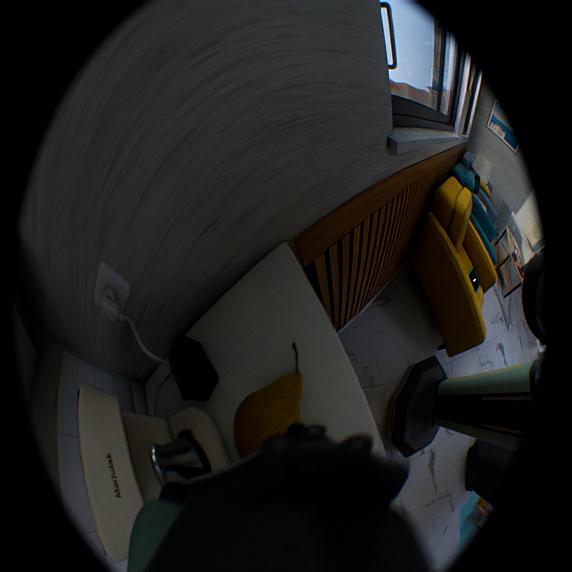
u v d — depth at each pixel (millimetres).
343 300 616
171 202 139
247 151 148
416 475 319
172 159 102
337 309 650
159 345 287
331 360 182
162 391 277
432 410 374
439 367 434
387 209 335
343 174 226
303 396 181
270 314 231
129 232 114
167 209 141
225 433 197
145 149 67
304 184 219
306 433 96
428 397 425
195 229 186
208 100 74
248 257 273
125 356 227
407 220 452
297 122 137
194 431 191
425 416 392
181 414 210
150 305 211
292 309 221
